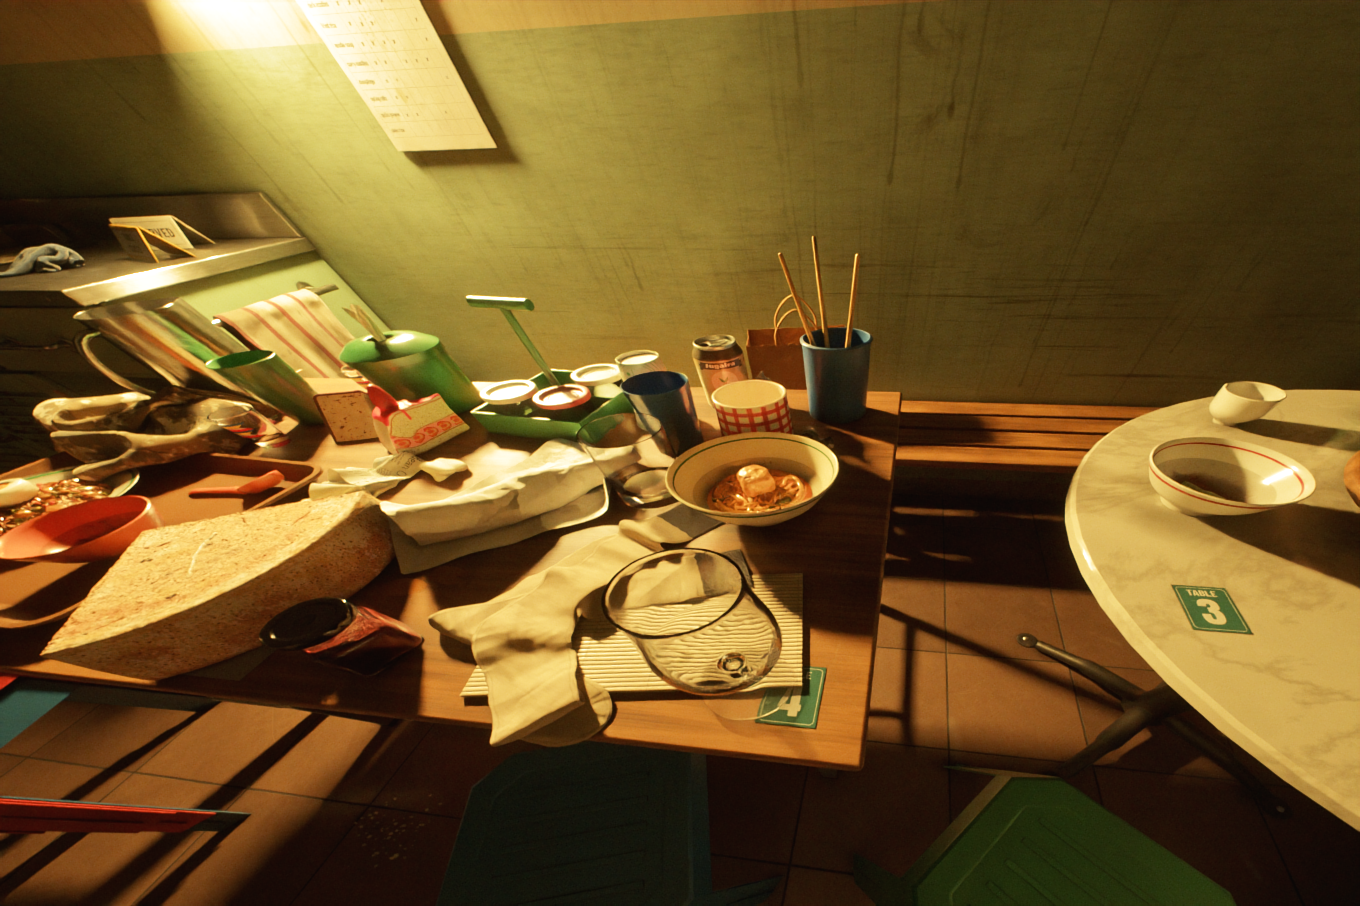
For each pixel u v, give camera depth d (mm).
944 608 1236
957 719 1014
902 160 788
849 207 858
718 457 482
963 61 677
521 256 1010
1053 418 1143
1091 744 916
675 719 325
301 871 847
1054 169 776
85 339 554
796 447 480
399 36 718
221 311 916
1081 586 1276
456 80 757
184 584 348
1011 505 1538
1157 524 454
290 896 820
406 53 735
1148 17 622
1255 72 655
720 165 823
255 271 957
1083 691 1052
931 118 736
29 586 439
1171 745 959
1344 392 634
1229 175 758
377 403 548
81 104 849
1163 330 997
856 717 322
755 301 1042
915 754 963
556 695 324
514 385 610
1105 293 943
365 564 418
